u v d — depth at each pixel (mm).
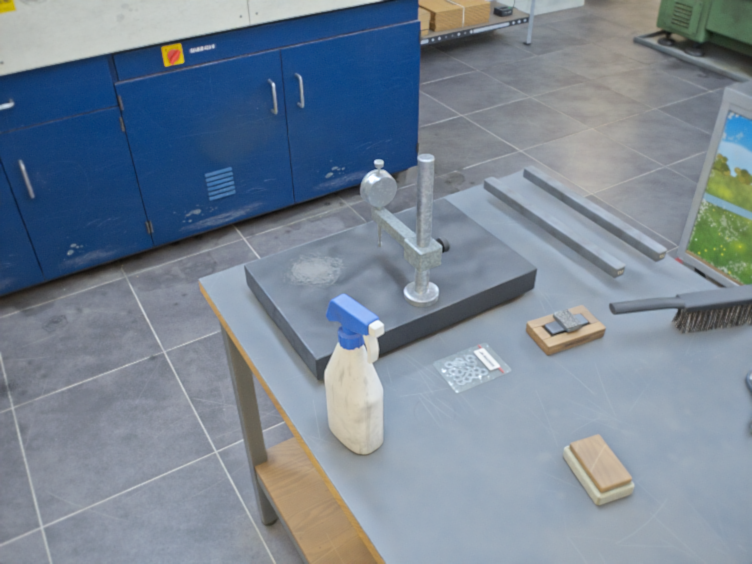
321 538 1513
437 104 3968
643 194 3158
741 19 4179
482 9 4449
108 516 1854
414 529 923
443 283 1244
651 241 1354
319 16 2606
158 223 2702
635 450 1021
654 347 1196
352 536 1517
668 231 2916
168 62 2396
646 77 4281
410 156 3197
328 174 3008
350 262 1297
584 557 886
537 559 885
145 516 1854
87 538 1801
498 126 3733
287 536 1805
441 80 4255
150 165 2557
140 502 1889
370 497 964
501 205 1569
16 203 2524
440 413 1084
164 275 2709
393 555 893
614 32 4967
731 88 2155
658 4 5527
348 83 2816
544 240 1457
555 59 4532
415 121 3103
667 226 2946
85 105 2319
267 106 2681
